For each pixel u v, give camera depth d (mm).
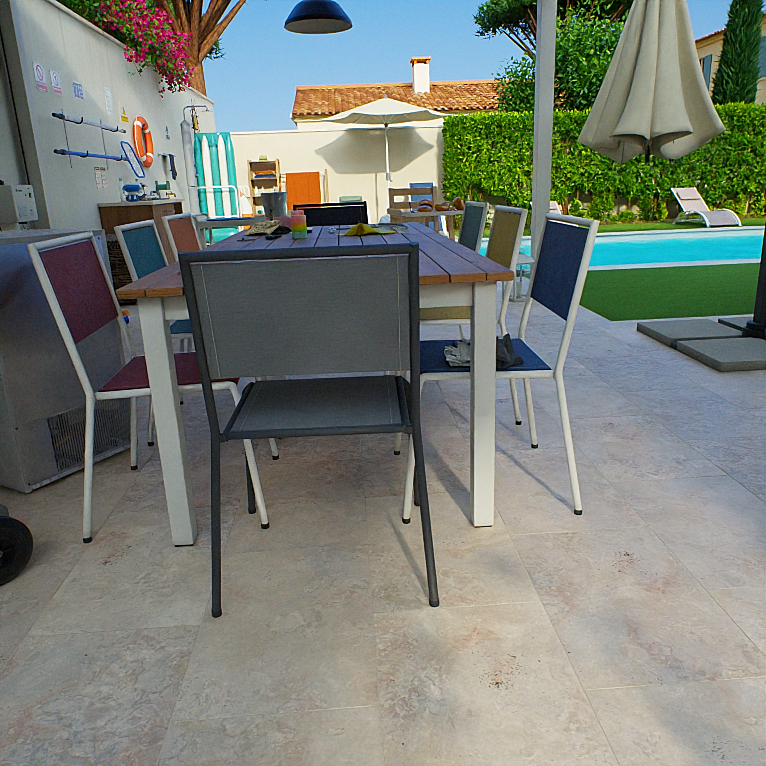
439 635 1497
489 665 1399
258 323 1408
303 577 1739
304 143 13488
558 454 2440
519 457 2427
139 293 1652
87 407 1864
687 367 3448
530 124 12955
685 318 4583
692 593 1609
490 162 13459
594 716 1257
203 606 1635
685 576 1678
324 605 1620
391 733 1236
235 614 1599
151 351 1737
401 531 1947
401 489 2213
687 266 7041
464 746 1202
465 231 3654
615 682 1338
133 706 1326
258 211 13489
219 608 1589
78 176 6320
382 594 1654
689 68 4797
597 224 1779
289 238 3021
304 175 13314
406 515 1982
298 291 1378
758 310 3771
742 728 1217
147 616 1605
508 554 1807
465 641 1474
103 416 2491
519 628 1510
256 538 1941
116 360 2516
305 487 2256
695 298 5278
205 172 11182
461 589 1661
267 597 1660
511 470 2322
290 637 1510
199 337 1413
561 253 2026
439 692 1331
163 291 1655
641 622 1513
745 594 1598
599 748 1186
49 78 5797
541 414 2854
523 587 1660
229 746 1222
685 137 4931
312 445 2616
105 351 2468
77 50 6462
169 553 1879
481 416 1844
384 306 1399
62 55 6100
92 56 6853
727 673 1351
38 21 5641
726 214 11755
